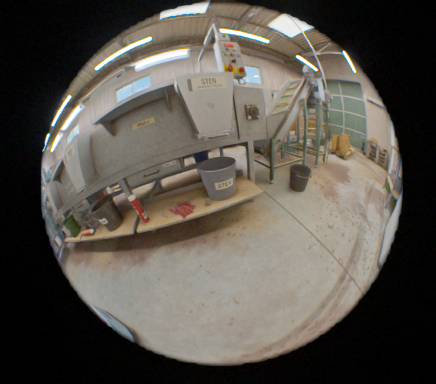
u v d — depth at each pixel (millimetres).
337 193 870
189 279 529
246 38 1415
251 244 713
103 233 556
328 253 431
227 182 721
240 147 3211
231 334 179
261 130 800
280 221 828
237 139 781
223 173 673
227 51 377
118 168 569
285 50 1669
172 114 567
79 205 472
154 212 778
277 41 1240
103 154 475
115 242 757
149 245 774
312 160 1766
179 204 772
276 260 559
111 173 557
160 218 711
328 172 1292
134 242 791
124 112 422
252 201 1103
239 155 2521
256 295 391
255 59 2362
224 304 371
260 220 888
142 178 689
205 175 695
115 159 536
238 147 3244
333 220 630
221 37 302
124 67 366
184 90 400
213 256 676
